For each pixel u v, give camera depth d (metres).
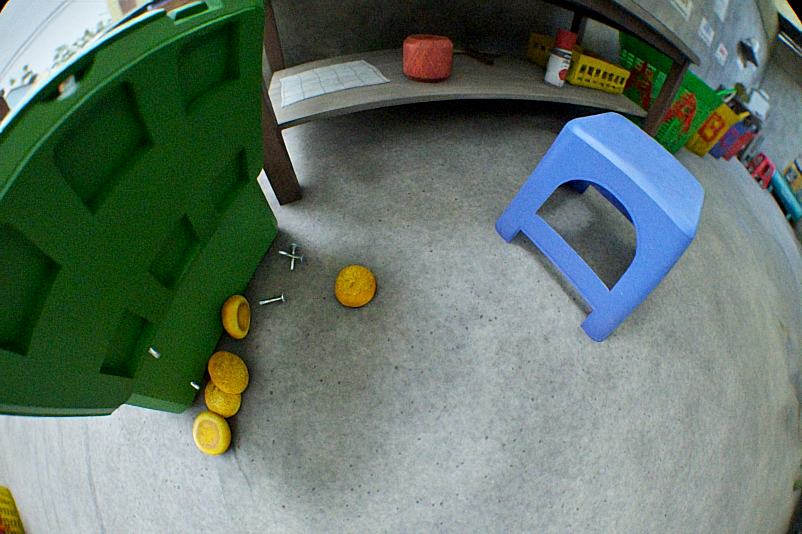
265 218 0.461
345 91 0.532
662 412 0.312
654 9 0.519
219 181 0.280
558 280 0.468
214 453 0.295
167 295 0.235
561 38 0.470
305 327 0.433
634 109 0.641
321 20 0.657
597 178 0.297
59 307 0.082
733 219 0.623
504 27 0.802
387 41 0.804
